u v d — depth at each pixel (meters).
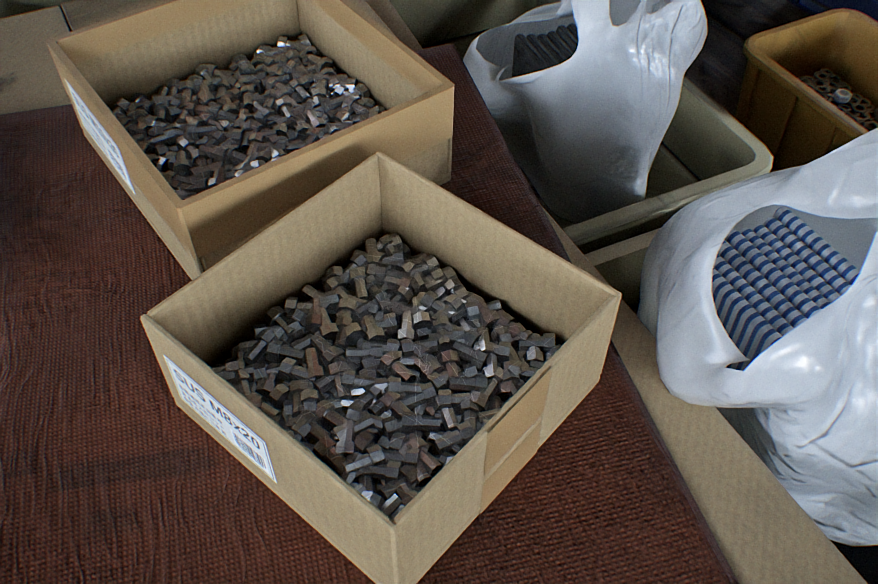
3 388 0.486
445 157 0.589
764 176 0.533
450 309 0.499
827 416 0.459
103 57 0.605
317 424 0.445
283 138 0.608
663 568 0.419
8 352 0.504
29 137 0.639
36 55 0.719
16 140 0.636
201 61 0.657
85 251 0.560
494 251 0.483
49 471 0.450
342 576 0.416
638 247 0.685
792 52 1.003
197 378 0.415
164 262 0.556
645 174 0.726
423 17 0.977
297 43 0.676
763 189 0.513
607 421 0.477
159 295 0.536
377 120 0.523
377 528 0.358
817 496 0.532
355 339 0.491
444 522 0.397
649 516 0.438
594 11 0.660
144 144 0.592
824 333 0.429
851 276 0.528
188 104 0.625
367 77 0.636
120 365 0.499
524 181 0.612
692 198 0.726
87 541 0.425
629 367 0.505
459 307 0.500
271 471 0.420
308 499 0.406
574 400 0.471
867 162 0.422
